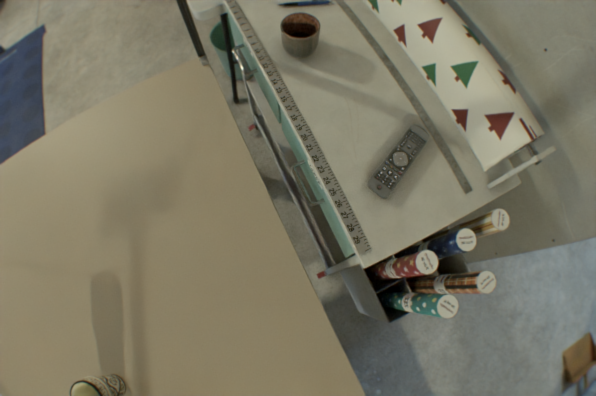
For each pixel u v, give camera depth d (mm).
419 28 577
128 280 644
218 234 669
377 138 650
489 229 619
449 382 1304
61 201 689
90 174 705
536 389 1264
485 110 520
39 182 703
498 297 1399
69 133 736
